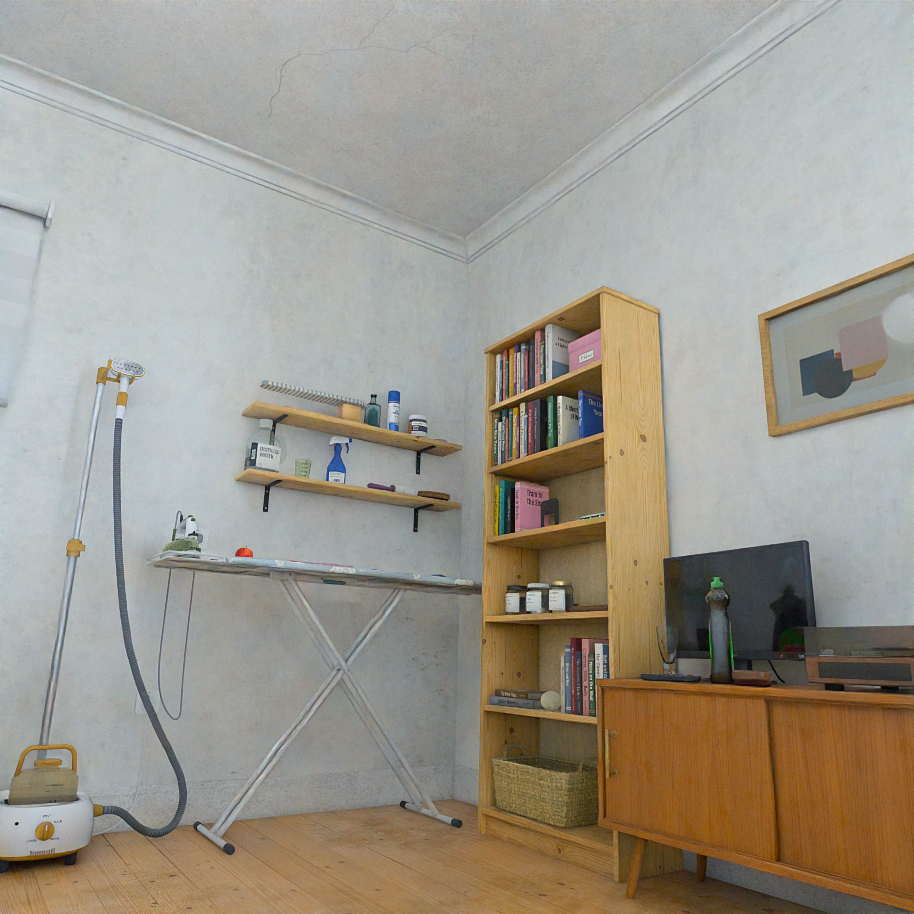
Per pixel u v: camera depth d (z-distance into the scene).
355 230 3.530
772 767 1.641
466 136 3.047
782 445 2.192
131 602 2.638
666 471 2.546
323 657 2.770
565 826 2.302
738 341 2.387
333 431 3.194
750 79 2.525
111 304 2.806
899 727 1.438
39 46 2.629
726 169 2.548
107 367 2.515
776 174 2.372
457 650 3.386
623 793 1.952
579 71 2.688
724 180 2.548
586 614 2.334
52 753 2.407
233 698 2.774
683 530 2.443
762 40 2.478
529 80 2.738
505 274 3.591
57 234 2.743
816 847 1.530
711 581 2.127
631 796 1.928
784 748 1.625
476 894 1.924
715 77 2.632
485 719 2.680
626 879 2.064
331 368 3.304
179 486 2.817
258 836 2.456
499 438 2.918
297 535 3.052
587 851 2.186
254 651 2.855
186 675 2.695
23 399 2.568
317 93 2.830
